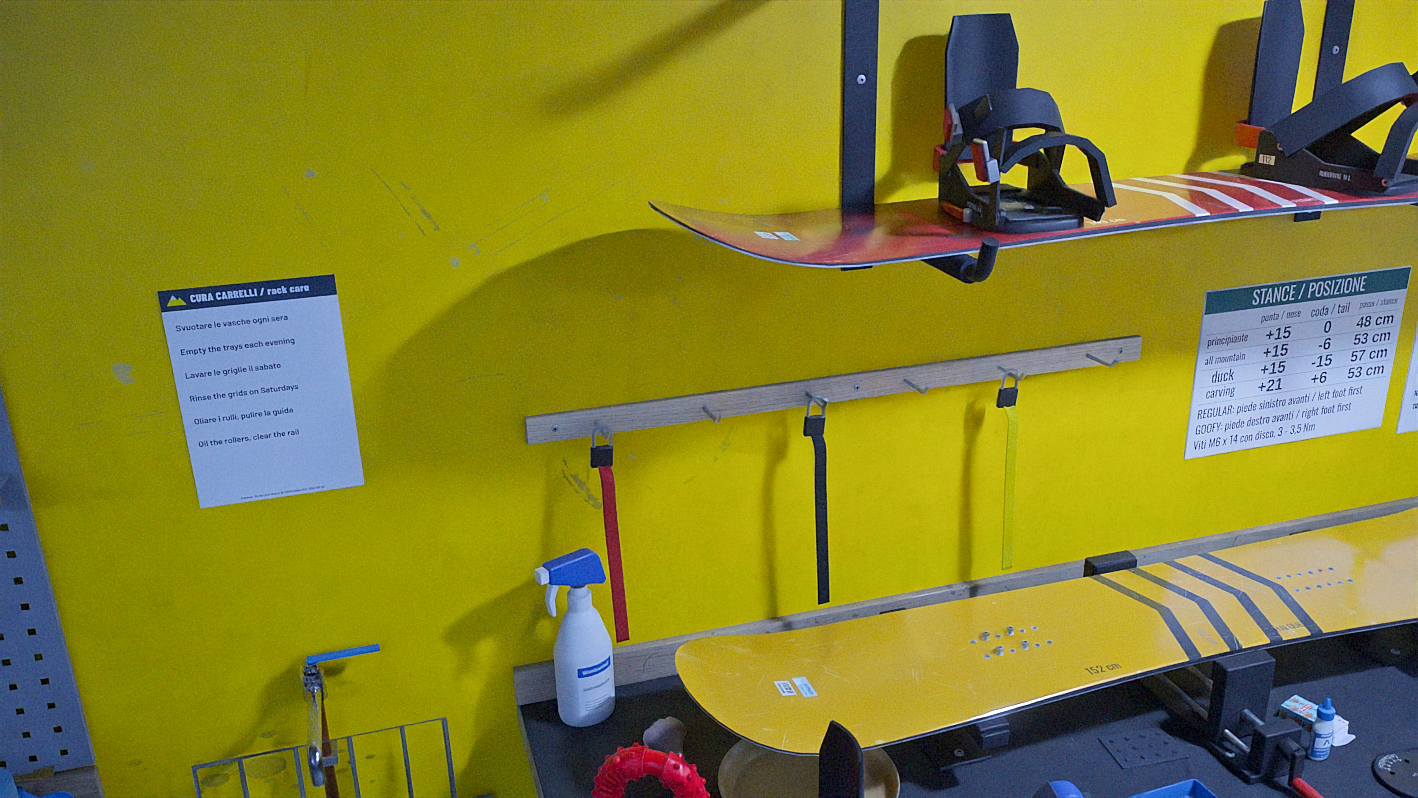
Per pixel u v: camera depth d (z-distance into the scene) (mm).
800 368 1771
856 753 1309
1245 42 1807
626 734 1732
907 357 1819
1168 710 1744
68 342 1458
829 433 1824
